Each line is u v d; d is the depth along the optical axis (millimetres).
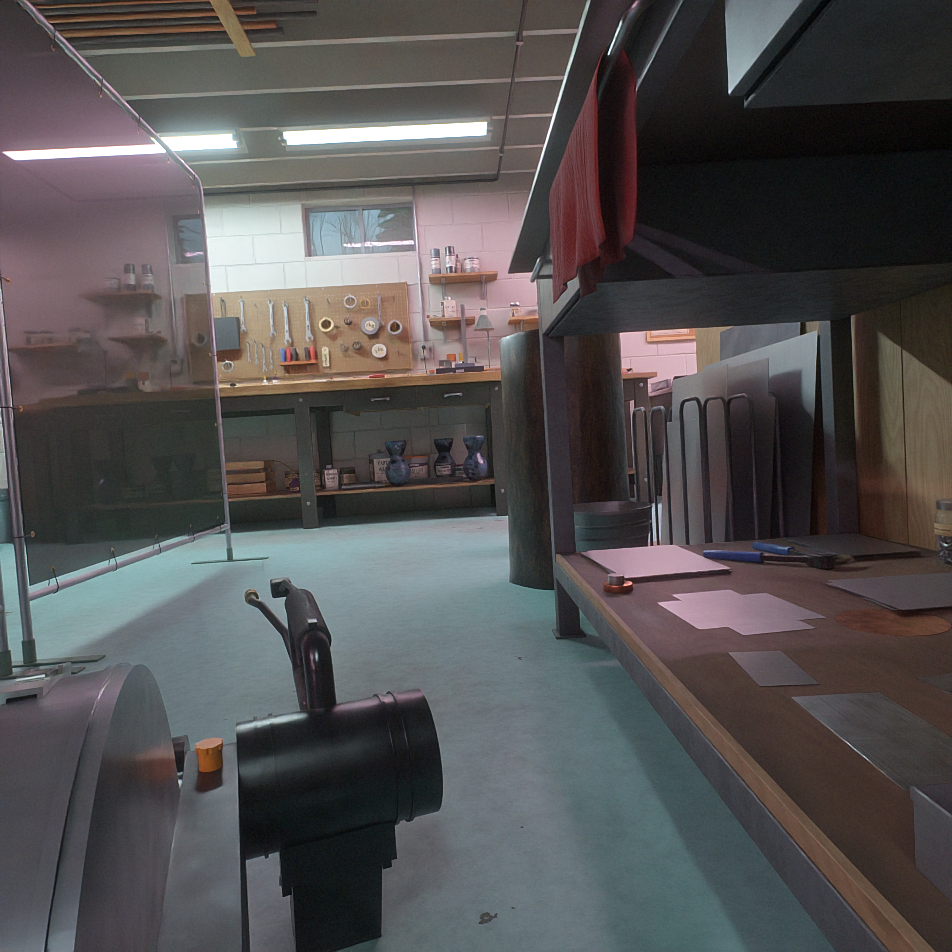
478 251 4880
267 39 3114
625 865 736
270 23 3000
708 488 2005
